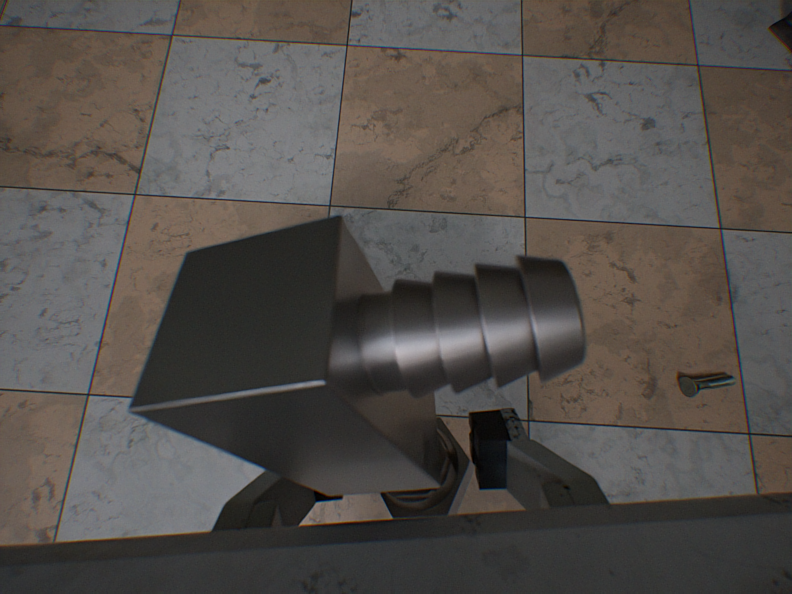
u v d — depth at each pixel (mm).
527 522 84
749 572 71
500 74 525
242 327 59
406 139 501
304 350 53
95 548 86
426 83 520
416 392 64
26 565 83
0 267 456
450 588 73
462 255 466
